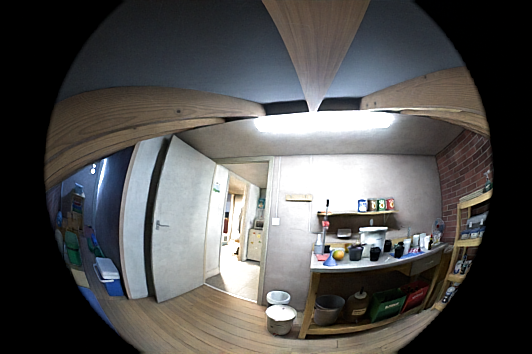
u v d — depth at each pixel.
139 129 0.524
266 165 2.362
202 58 0.220
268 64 0.317
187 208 1.601
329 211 1.422
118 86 0.168
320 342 0.564
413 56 0.130
